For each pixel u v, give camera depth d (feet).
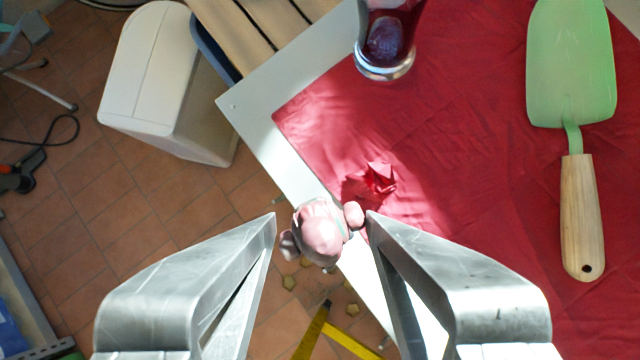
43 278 4.269
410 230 0.373
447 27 1.244
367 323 3.788
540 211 1.125
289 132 1.254
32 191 4.447
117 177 4.345
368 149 1.212
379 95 1.235
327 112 1.249
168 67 2.950
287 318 3.887
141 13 3.084
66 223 4.335
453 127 1.193
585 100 1.108
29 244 4.351
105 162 4.392
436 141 1.192
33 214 4.401
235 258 0.311
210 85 3.317
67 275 4.240
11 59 3.806
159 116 2.903
